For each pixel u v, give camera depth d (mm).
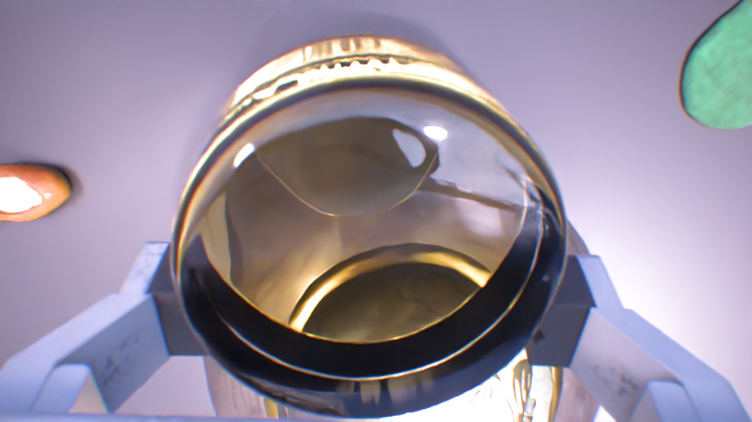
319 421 77
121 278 392
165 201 385
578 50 376
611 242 394
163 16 369
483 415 191
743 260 397
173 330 112
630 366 102
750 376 409
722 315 402
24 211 364
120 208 385
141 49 371
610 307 107
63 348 94
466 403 190
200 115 378
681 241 394
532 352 115
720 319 402
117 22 369
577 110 381
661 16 374
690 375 93
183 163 382
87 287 392
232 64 374
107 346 100
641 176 388
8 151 379
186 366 401
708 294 400
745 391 410
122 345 103
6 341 397
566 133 383
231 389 238
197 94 376
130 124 378
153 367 113
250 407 235
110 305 103
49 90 374
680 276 398
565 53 376
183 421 76
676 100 381
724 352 406
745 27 369
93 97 375
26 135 378
